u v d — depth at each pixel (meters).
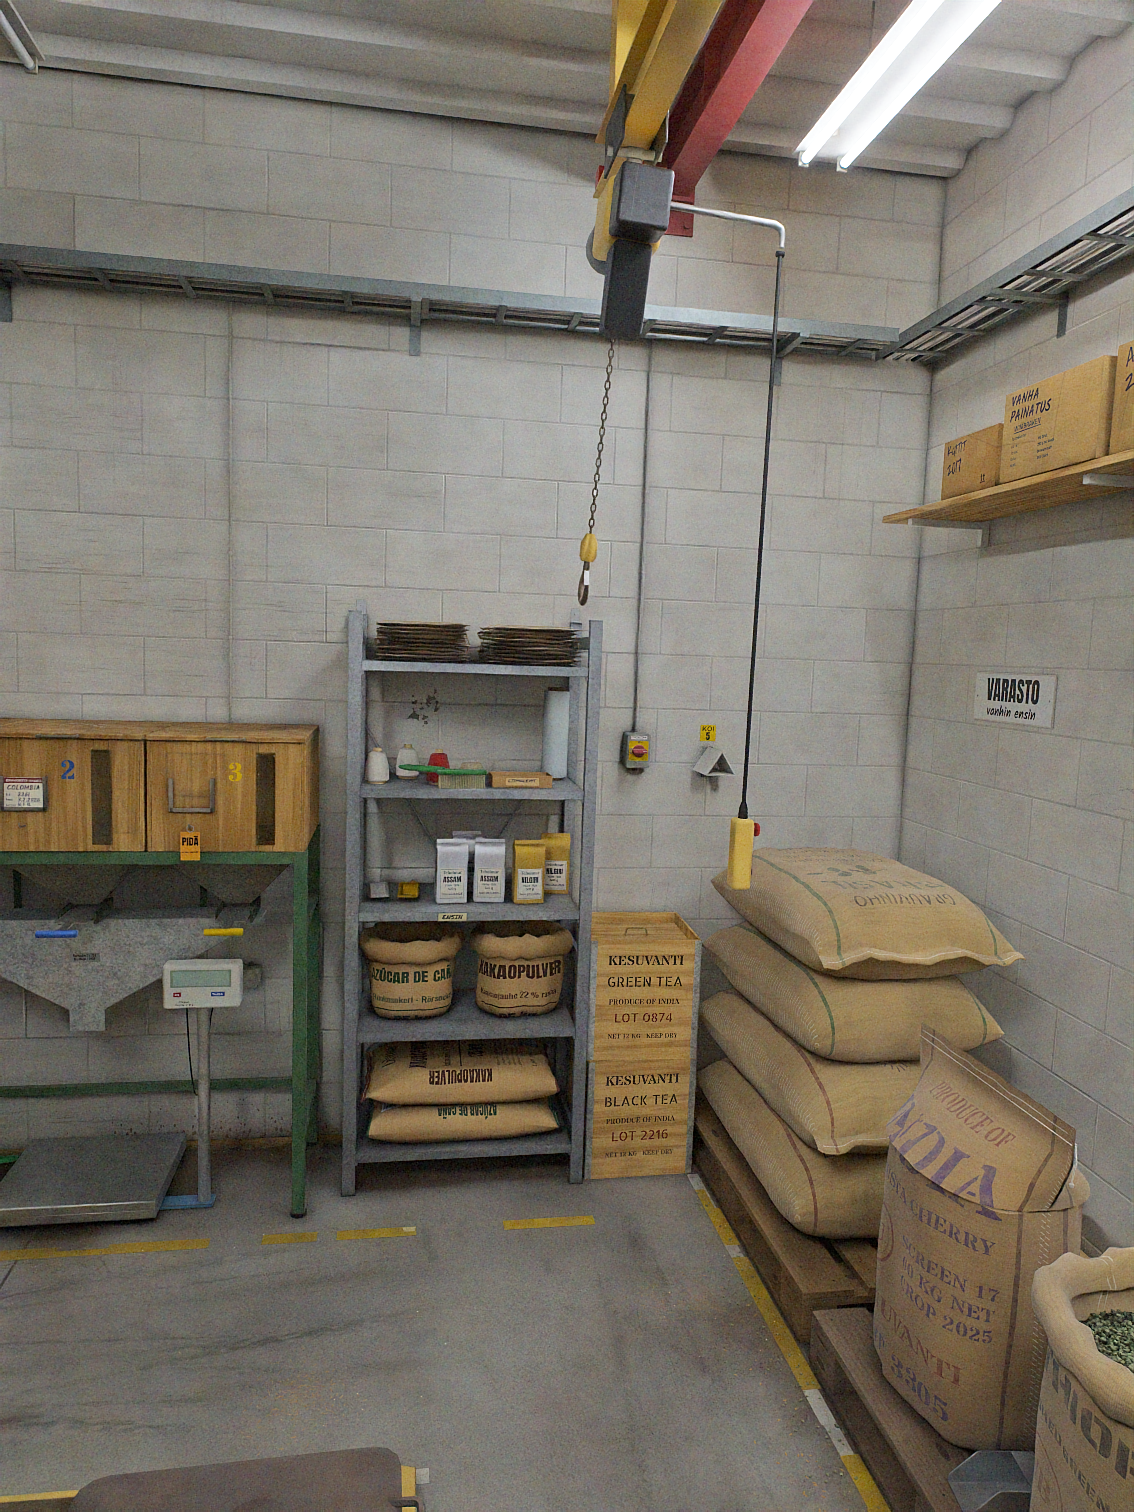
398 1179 3.356
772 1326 2.681
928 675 3.685
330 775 3.500
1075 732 2.876
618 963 3.339
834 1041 2.701
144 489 3.299
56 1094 3.405
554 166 3.397
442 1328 2.628
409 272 3.359
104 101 3.155
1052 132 3.026
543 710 3.464
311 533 3.400
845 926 2.691
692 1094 3.432
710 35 2.796
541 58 2.976
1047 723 2.991
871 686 3.792
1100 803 2.768
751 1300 2.787
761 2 2.537
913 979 2.834
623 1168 3.417
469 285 3.395
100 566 3.303
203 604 3.369
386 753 3.523
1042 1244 2.010
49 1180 3.118
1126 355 2.274
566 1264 2.922
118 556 3.309
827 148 2.967
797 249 3.563
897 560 3.753
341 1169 3.407
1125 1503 1.522
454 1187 3.318
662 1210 3.224
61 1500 1.968
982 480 2.846
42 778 2.841
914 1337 2.152
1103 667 2.766
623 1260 2.951
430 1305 2.719
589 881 3.260
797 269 3.571
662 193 2.358
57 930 2.841
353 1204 3.196
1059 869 2.935
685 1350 2.577
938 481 3.640
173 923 3.126
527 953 3.317
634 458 3.551
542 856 3.329
